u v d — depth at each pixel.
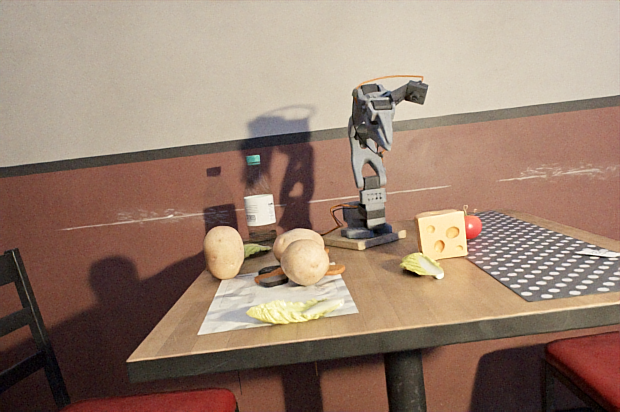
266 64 1.357
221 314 0.708
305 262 0.758
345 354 0.586
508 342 1.473
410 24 1.353
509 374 1.486
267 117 1.374
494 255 0.855
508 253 0.857
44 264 1.410
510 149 1.402
